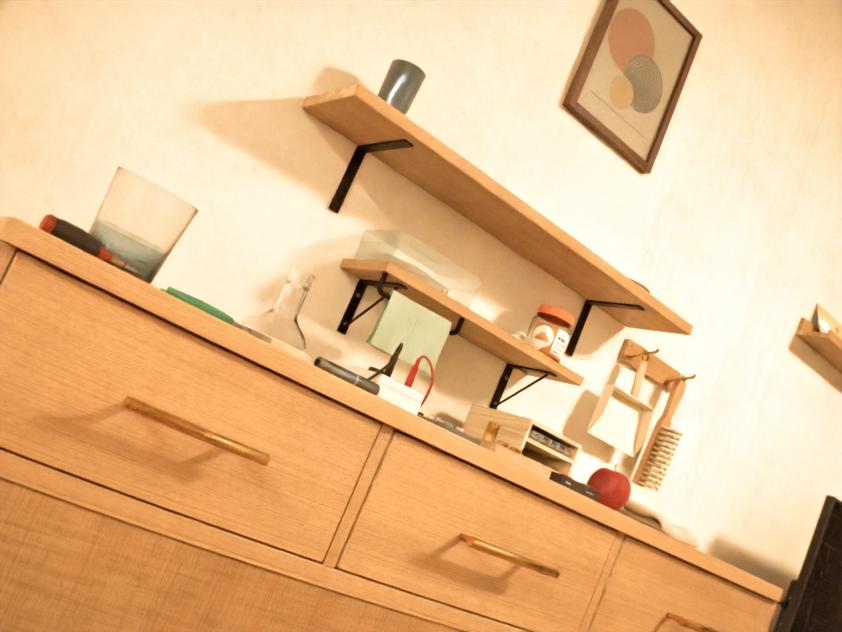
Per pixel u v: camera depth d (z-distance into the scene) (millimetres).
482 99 1515
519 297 1596
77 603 795
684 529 1370
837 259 2179
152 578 834
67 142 1142
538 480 1084
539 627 1120
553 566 1124
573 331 1678
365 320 1421
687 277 1851
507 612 1086
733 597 1354
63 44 1127
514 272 1585
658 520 1327
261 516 889
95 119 1159
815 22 2057
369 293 1421
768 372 2045
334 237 1377
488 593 1066
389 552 980
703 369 1906
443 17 1457
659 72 1742
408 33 1422
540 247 1497
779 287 2043
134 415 808
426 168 1356
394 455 973
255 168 1295
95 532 800
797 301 2090
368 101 1208
